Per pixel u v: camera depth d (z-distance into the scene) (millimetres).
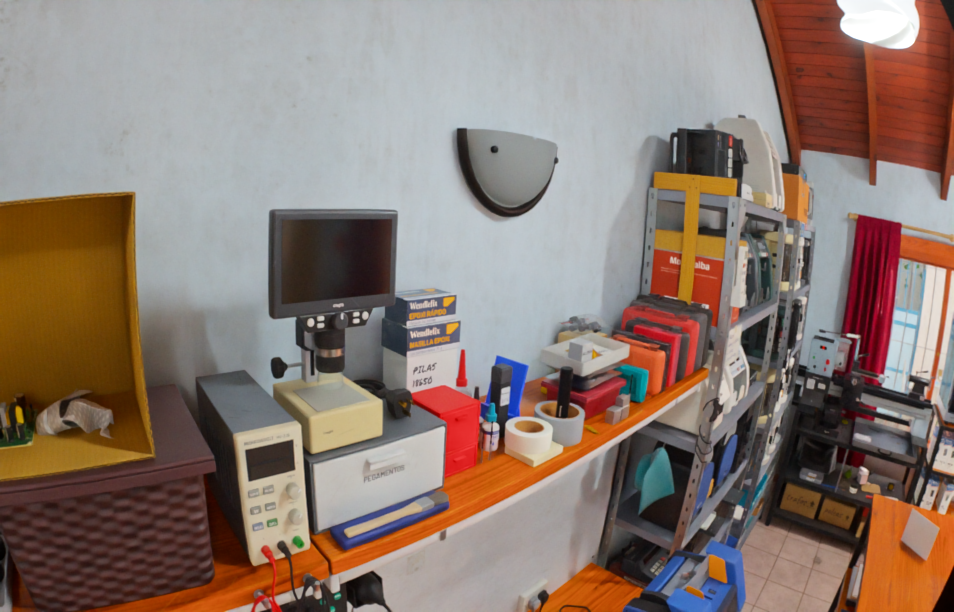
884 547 1210
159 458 425
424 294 854
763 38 2551
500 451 885
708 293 1401
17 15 408
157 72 589
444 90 943
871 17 463
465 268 1052
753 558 2635
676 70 1616
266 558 529
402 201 922
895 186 2584
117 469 387
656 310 1357
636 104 1435
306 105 763
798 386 3062
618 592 1512
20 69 436
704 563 1130
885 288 2665
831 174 3044
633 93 1416
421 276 979
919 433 2127
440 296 850
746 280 1703
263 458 514
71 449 390
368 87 833
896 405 2314
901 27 414
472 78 985
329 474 612
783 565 2489
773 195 1671
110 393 535
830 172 3049
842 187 2979
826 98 2650
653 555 1749
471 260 1060
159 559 429
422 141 929
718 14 1915
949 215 2191
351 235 625
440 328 852
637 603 1098
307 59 748
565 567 1554
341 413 626
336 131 809
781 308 2300
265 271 765
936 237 2315
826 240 3145
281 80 726
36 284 448
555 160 1095
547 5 1103
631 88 1405
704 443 1415
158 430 479
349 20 782
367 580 695
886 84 2131
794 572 2391
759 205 1487
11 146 452
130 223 407
